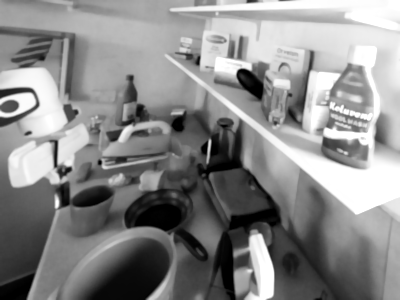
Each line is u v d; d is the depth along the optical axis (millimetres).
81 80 1446
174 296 633
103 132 1218
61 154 720
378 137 608
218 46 1148
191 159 1220
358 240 630
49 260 696
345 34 712
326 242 713
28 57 1268
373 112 441
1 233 1386
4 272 1422
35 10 1311
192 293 643
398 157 531
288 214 855
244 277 620
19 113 614
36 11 1313
